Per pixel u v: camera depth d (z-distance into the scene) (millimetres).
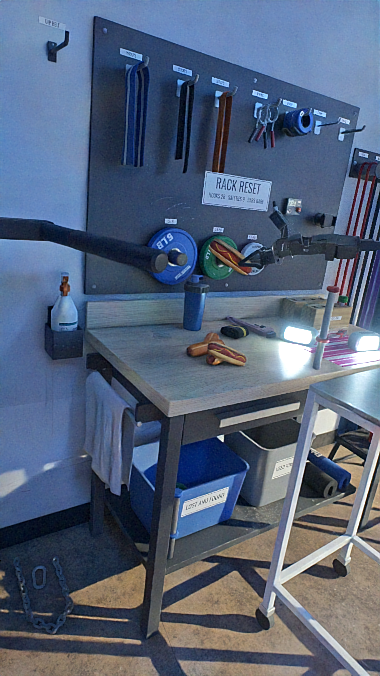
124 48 1322
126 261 876
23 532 1701
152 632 1399
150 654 1354
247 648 1408
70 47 1257
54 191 1360
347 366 1461
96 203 1428
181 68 1436
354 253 1081
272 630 1478
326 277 2200
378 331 2661
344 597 1640
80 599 1507
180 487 1666
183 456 1827
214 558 1748
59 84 1272
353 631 1509
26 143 1275
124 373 1275
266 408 1315
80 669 1288
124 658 1333
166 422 1162
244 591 1614
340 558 1715
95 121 1344
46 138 1299
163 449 1189
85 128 1350
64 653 1327
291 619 1526
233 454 1726
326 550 1586
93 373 1374
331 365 1452
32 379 1521
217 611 1523
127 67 1341
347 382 1259
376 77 1945
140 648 1368
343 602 1618
